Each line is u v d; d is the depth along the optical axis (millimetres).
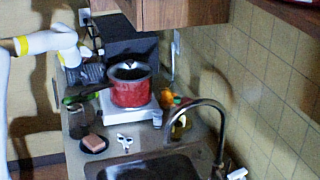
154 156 1276
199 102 957
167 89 1714
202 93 1439
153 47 1710
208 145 1334
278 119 923
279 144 934
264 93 975
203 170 1207
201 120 1482
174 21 1058
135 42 1661
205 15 1080
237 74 1118
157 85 1749
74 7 1969
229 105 1210
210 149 1312
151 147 1325
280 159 937
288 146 892
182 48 1588
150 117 1463
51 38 1042
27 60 2038
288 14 531
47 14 1937
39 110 2237
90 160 1256
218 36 1209
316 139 774
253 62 1008
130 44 1657
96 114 1458
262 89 983
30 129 2288
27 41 976
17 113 2195
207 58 1333
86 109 1556
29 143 2342
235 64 1121
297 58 803
